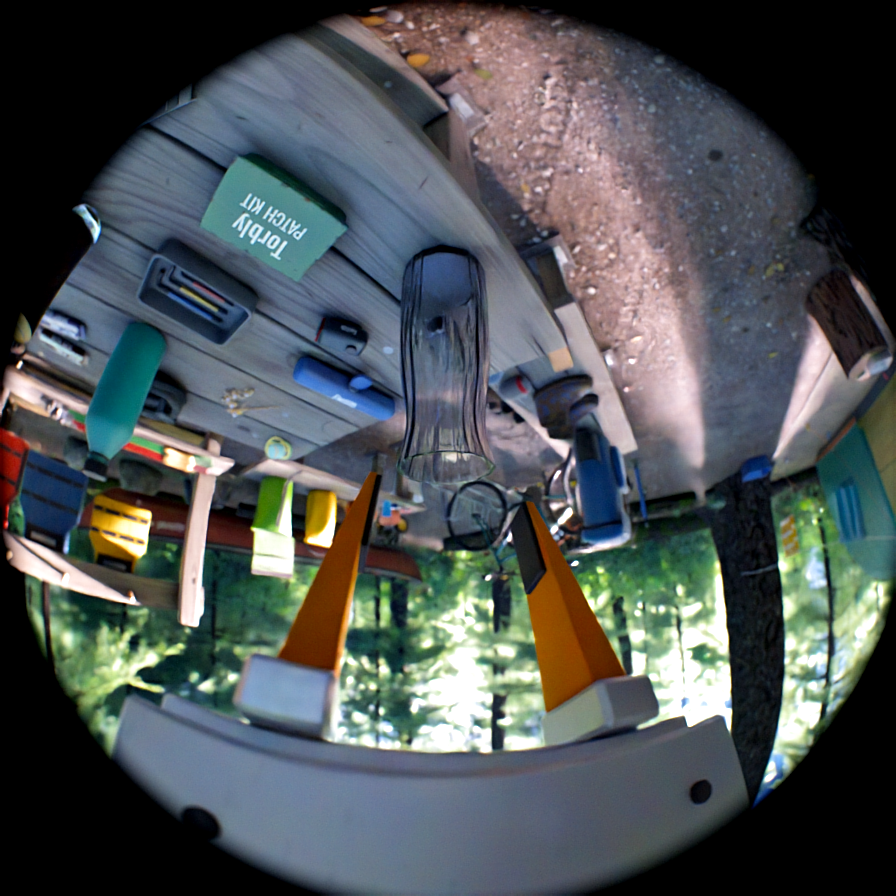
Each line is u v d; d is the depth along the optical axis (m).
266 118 0.138
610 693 0.057
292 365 0.426
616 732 0.056
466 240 0.270
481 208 0.251
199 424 0.558
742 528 3.356
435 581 10.296
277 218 0.204
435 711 9.217
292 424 0.582
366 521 0.093
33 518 0.663
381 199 0.226
